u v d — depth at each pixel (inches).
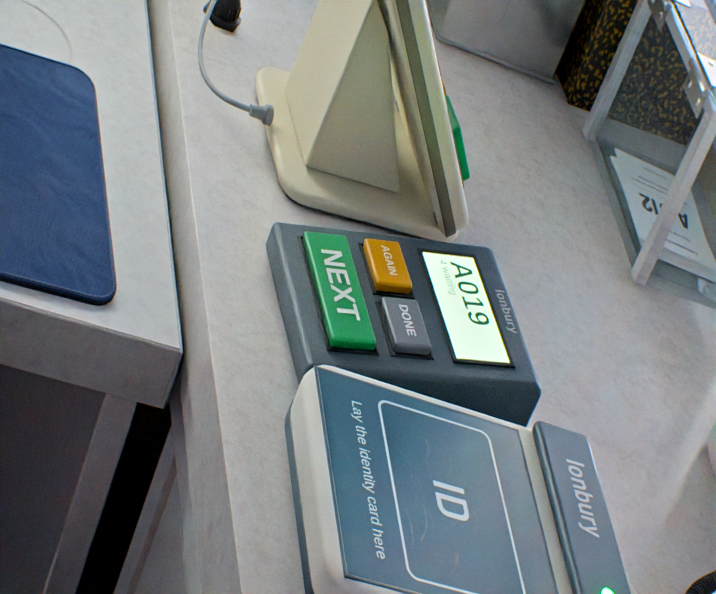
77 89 36.18
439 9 43.78
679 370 38.33
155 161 35.95
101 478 34.07
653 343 38.59
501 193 39.93
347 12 35.29
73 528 34.62
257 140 36.68
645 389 37.14
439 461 30.18
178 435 32.91
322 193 35.74
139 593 33.98
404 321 32.56
